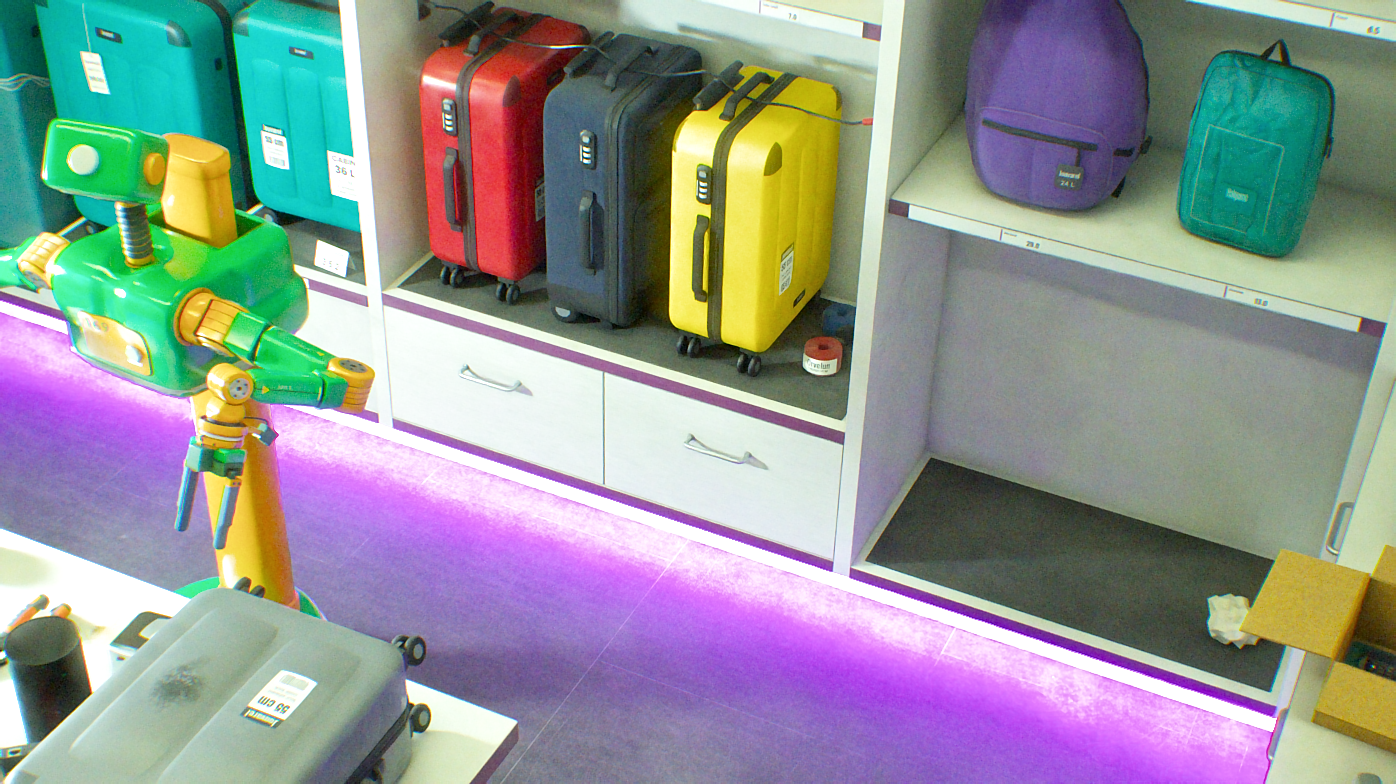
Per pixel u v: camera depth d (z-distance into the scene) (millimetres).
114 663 2895
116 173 2802
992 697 3734
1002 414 4030
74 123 2815
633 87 3662
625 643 3822
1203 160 3183
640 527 4121
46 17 4143
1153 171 3472
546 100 3645
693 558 4043
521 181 3809
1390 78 3304
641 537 4093
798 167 3602
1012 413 4017
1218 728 3689
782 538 3881
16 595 3056
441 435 4157
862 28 3205
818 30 3734
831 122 3709
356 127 3790
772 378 3793
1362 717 2309
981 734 3651
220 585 3607
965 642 3860
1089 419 3941
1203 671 3629
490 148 3751
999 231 3297
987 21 3211
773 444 3757
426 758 2798
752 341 3721
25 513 4088
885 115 3253
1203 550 3918
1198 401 3806
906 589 3805
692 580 3985
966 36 3532
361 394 2899
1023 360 3934
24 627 2721
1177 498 3951
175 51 4014
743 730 3637
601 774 3532
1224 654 3666
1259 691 3591
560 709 3665
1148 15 3429
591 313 3869
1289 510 3850
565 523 4123
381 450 4311
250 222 3145
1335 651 2390
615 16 3922
